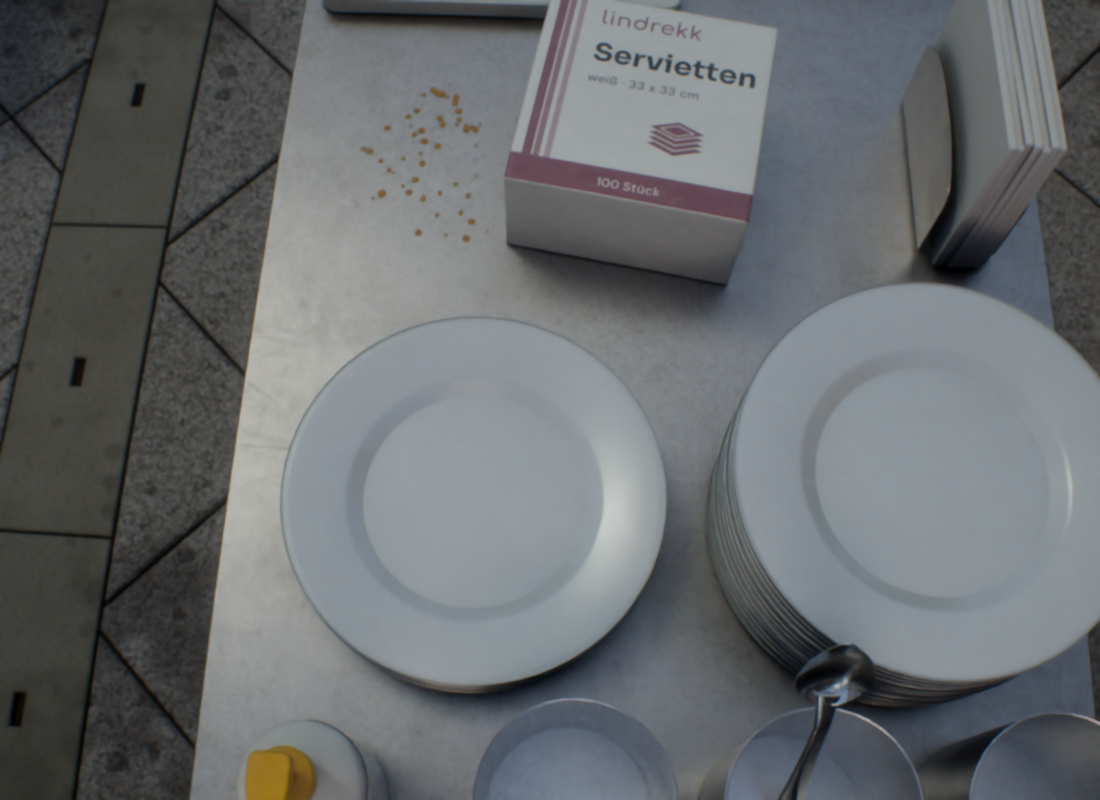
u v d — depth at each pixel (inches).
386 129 36.82
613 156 32.10
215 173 75.16
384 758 29.91
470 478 31.04
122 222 73.87
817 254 35.26
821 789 29.49
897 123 37.01
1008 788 29.45
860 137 36.80
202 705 30.36
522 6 37.85
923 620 26.32
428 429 31.53
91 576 65.53
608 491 30.59
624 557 29.79
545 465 31.18
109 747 62.09
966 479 27.90
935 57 33.74
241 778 24.85
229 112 76.88
